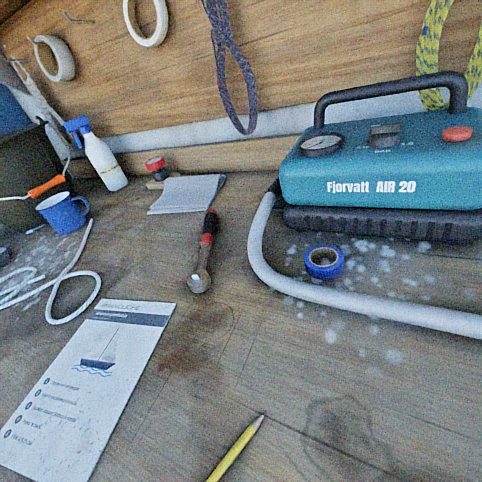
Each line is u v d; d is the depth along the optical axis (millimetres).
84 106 793
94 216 720
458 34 364
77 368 336
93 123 825
